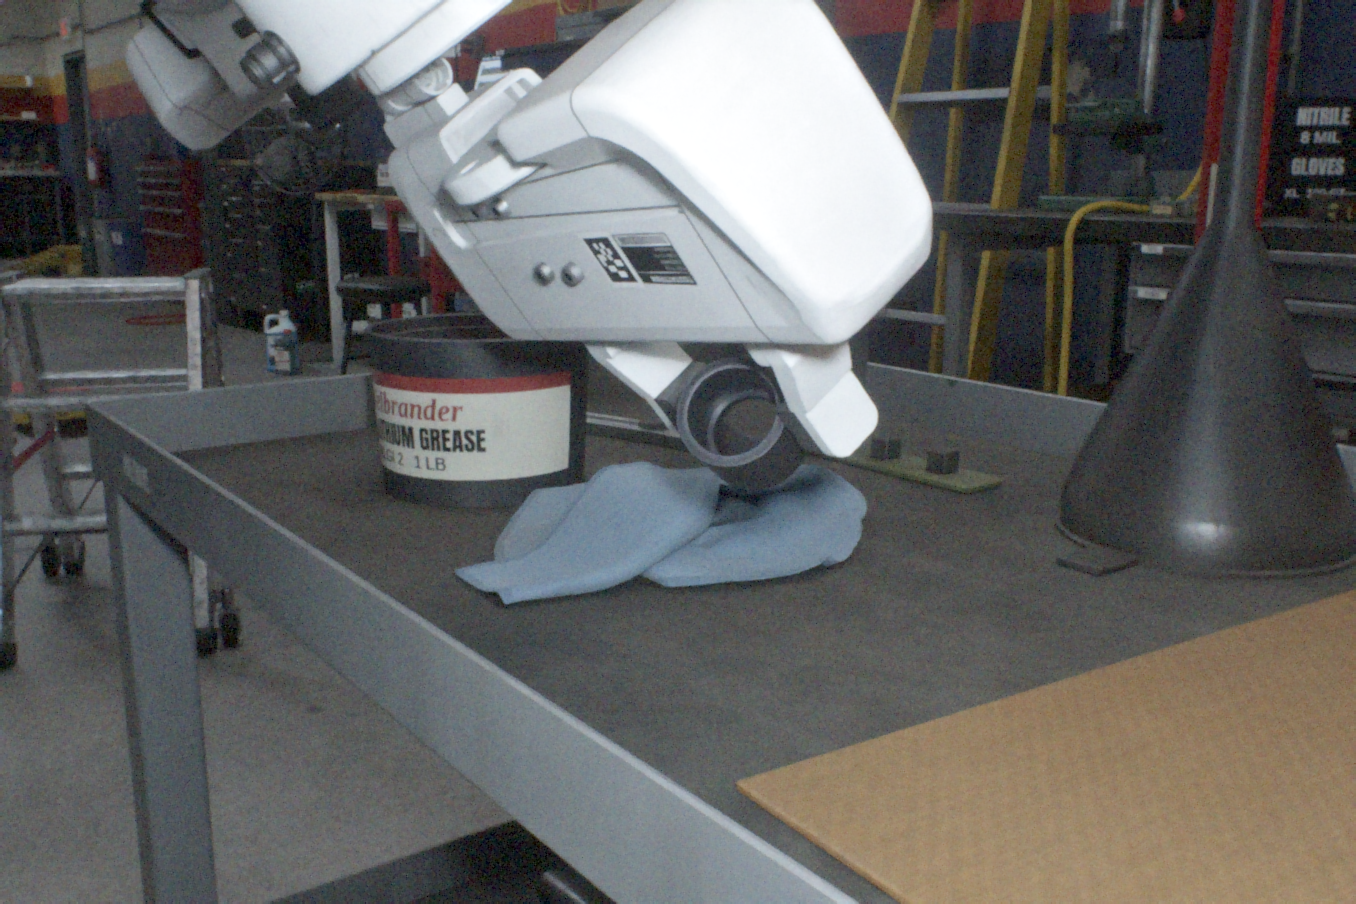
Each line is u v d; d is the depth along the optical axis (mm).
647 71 250
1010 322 3802
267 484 672
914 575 525
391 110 394
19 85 13688
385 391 631
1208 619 475
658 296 315
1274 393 530
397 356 618
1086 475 570
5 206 14051
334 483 674
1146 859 306
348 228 7298
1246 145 537
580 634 459
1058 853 308
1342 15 2927
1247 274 539
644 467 554
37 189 14203
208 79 757
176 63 759
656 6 278
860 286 263
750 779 345
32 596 3063
